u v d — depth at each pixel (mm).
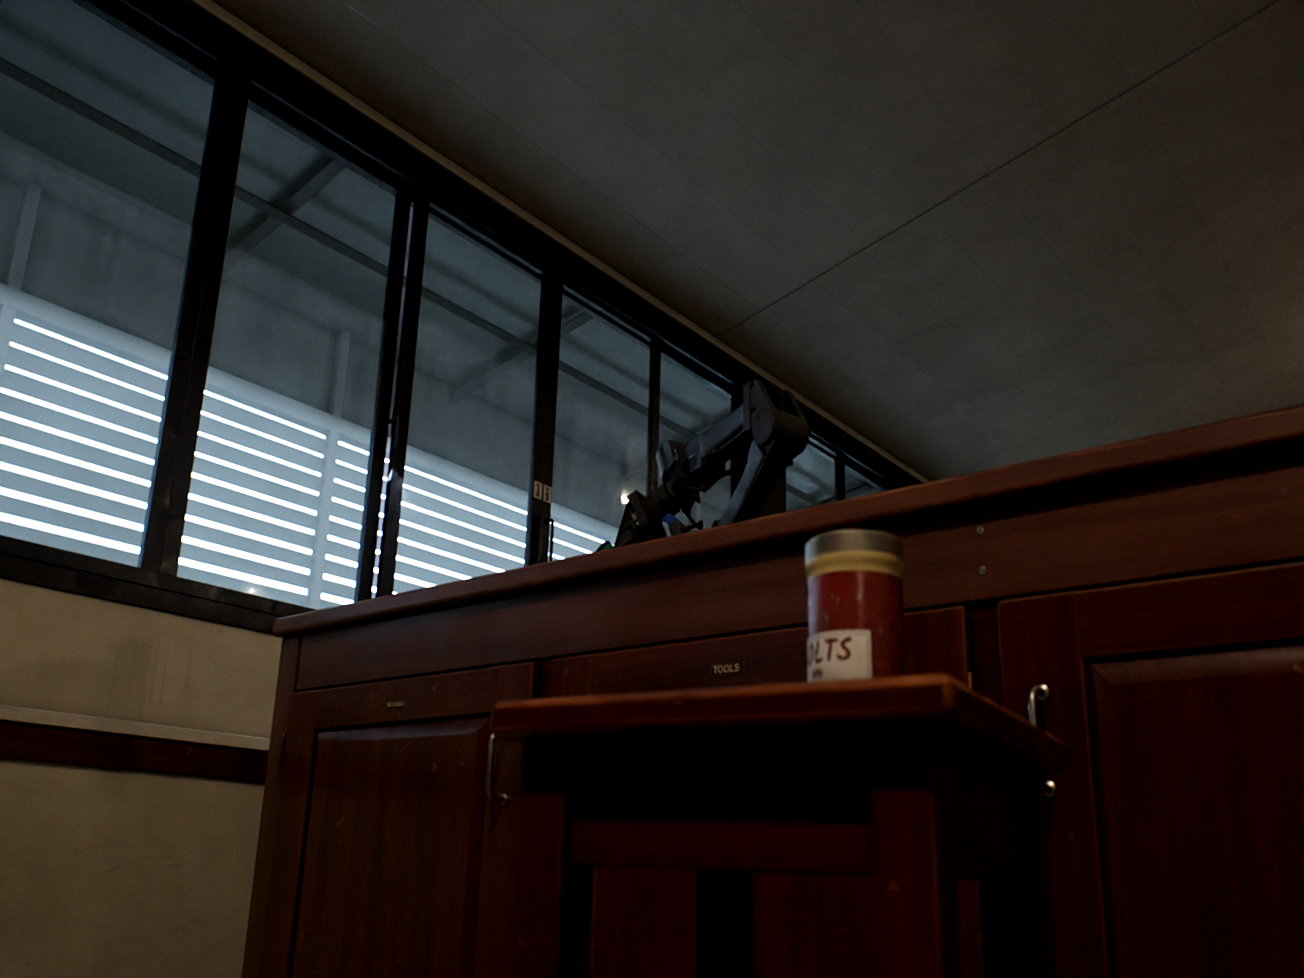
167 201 3622
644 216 3784
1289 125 3826
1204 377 5398
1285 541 935
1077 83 3506
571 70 3180
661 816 660
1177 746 939
